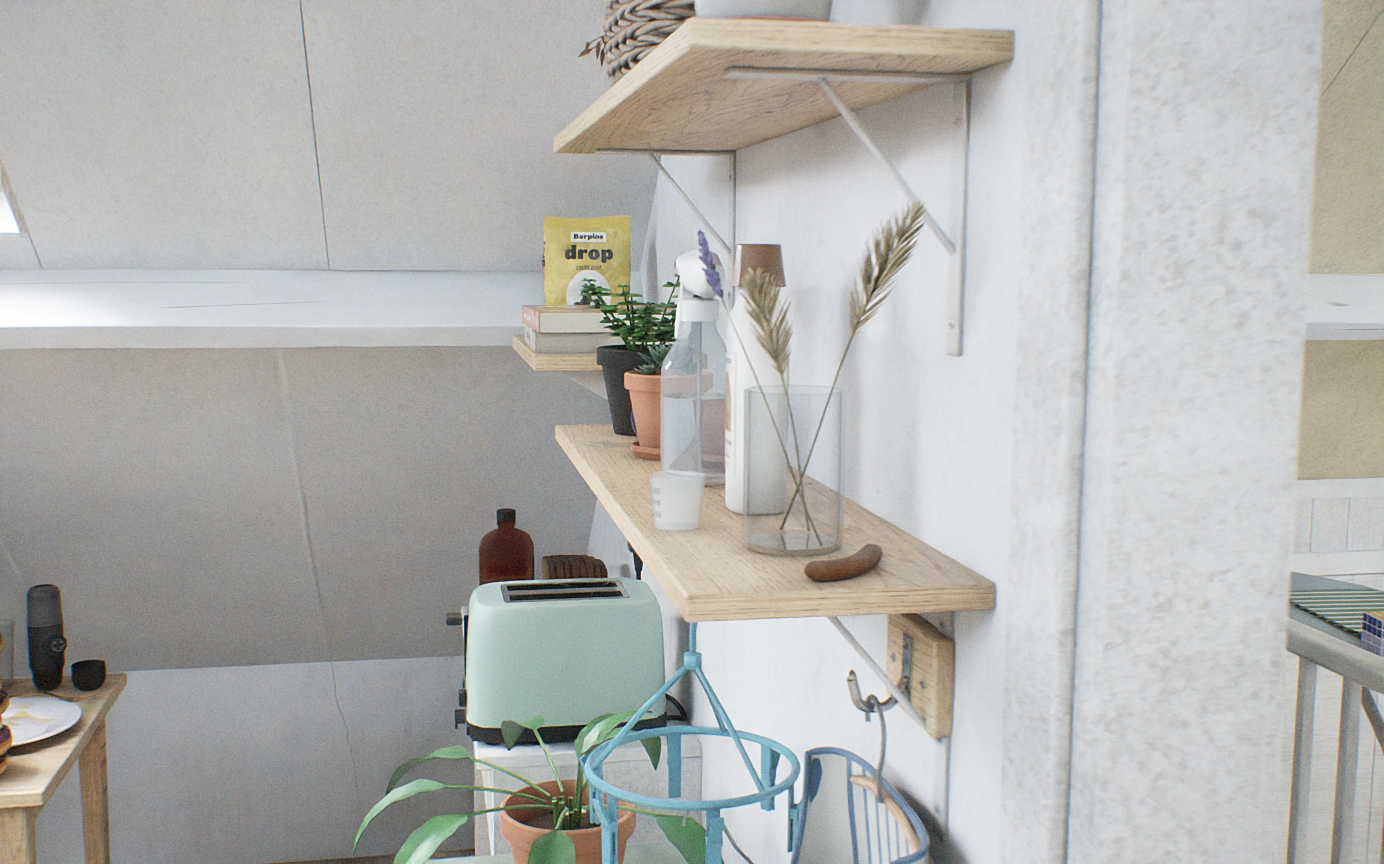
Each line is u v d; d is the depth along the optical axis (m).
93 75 1.834
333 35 1.822
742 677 1.610
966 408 0.928
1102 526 0.744
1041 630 0.790
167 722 3.470
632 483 1.256
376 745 3.574
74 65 1.817
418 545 3.048
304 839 3.570
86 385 2.413
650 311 1.641
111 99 1.873
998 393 0.876
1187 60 0.713
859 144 1.145
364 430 2.633
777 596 0.857
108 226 2.082
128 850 3.491
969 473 0.925
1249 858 0.778
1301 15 0.722
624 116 1.202
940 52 0.833
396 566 3.121
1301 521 3.287
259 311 2.165
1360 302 2.525
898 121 1.050
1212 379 0.738
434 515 2.942
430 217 2.145
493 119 1.983
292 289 2.197
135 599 3.115
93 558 2.935
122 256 2.142
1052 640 0.776
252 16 1.782
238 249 2.158
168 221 2.087
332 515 2.893
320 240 2.162
